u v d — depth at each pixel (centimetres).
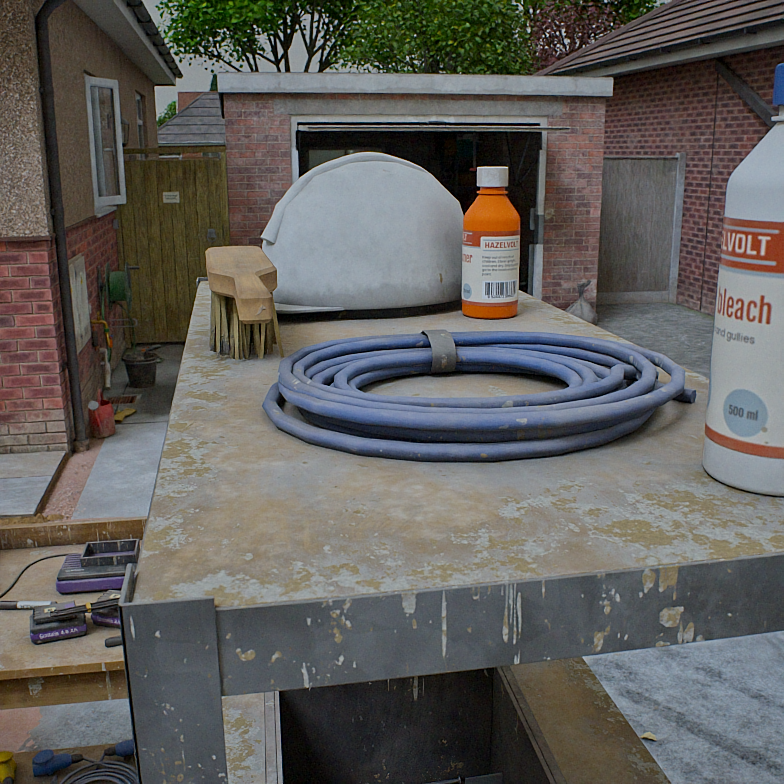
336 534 38.7
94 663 171.6
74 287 577.1
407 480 45.1
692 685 306.1
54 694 175.0
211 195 831.5
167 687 32.7
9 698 173.5
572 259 915.9
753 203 40.0
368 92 829.3
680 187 1064.5
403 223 88.2
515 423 46.7
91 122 674.6
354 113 836.5
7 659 172.2
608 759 77.0
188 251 841.1
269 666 33.5
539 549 37.1
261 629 33.0
